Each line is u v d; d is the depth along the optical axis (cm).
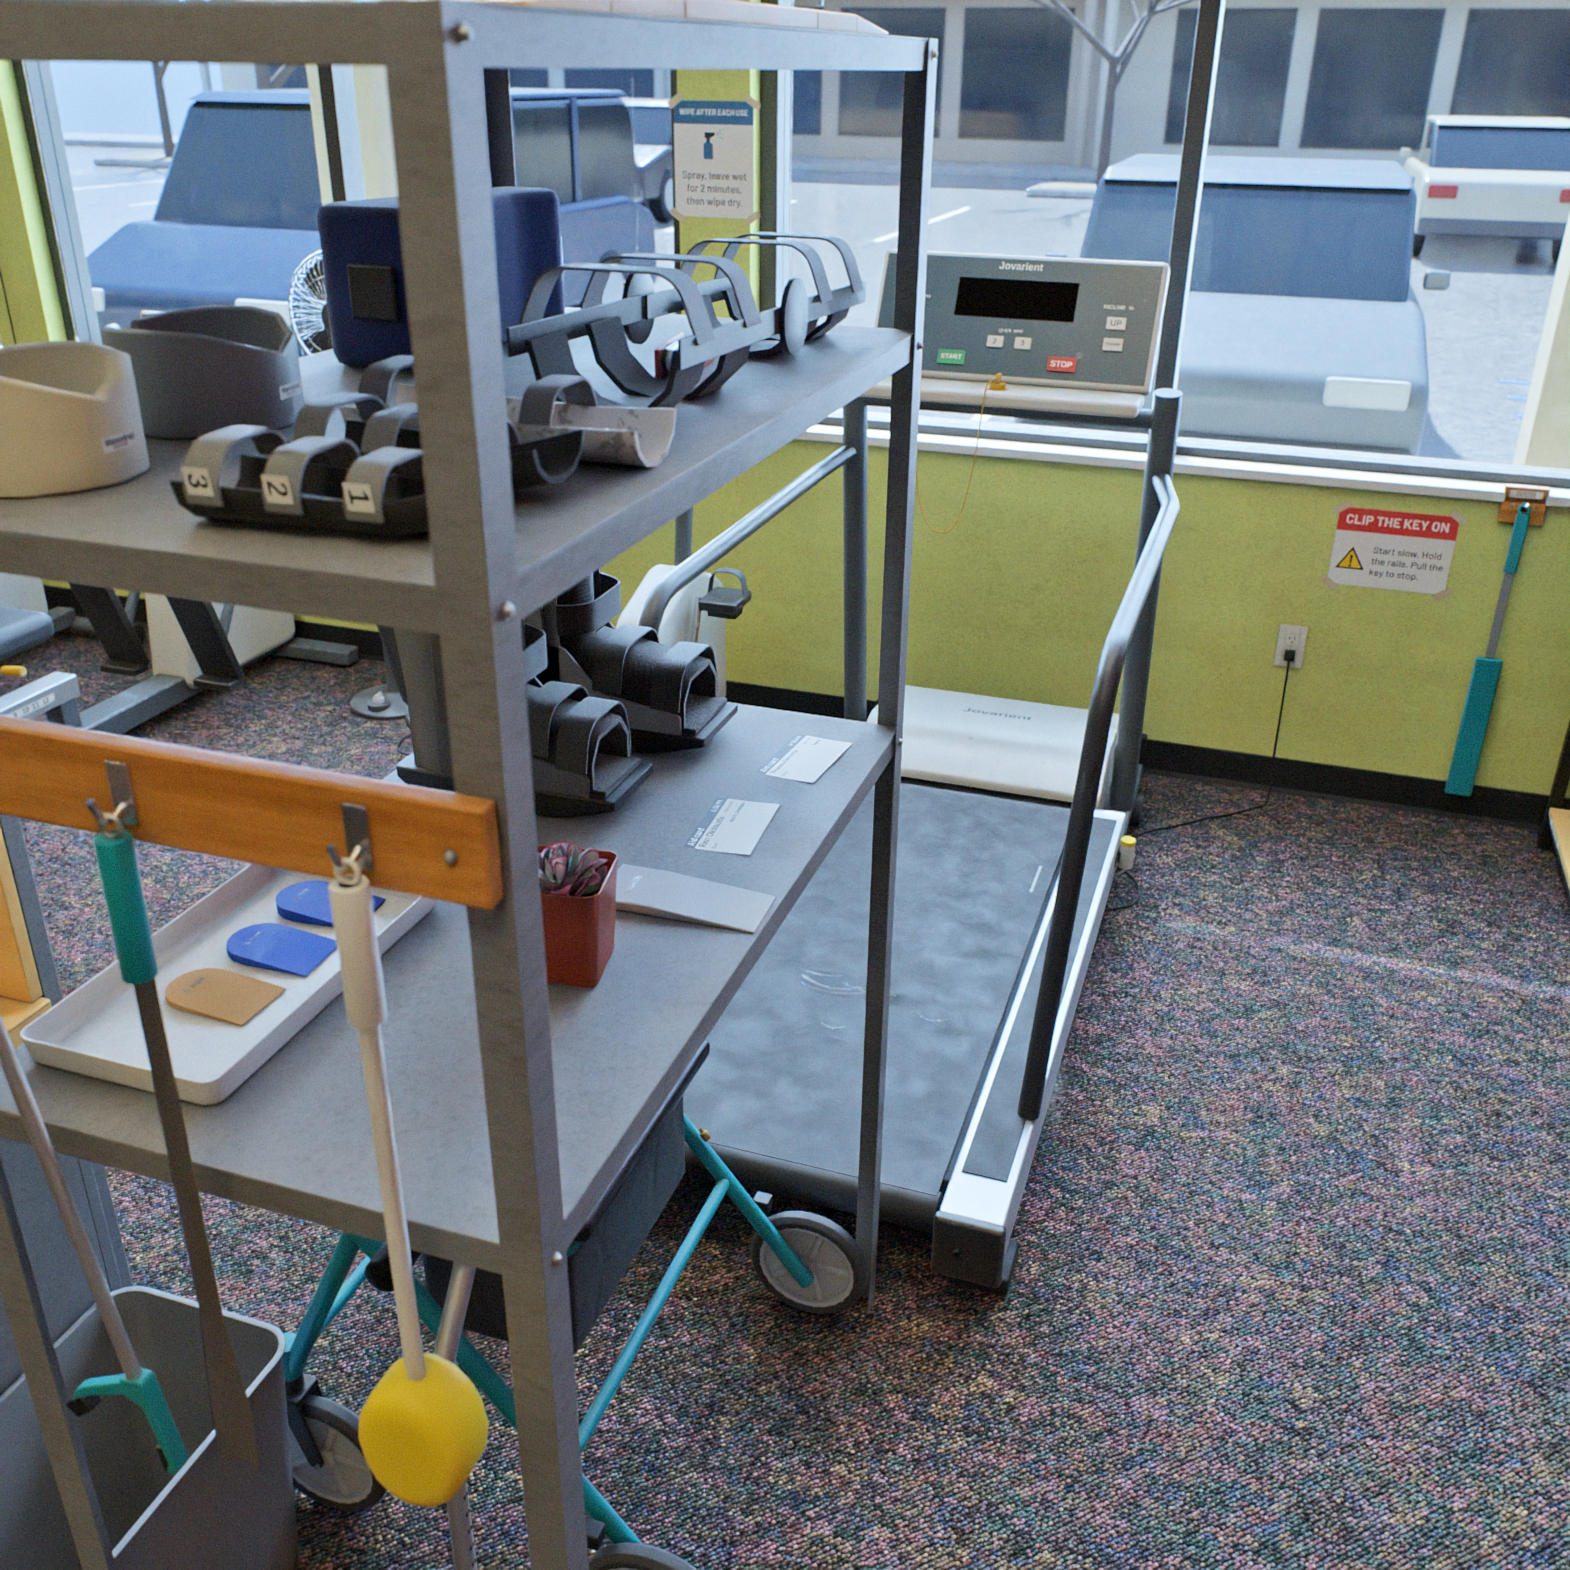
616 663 180.0
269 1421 177.6
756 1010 277.5
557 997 135.7
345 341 143.5
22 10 78.7
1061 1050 277.4
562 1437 114.9
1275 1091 285.5
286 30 74.4
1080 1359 225.6
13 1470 172.7
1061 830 344.5
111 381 104.3
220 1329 116.0
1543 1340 230.1
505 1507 201.4
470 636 85.6
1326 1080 288.8
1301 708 393.2
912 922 306.7
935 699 388.2
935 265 323.2
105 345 117.1
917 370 170.9
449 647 86.4
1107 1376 222.8
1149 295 309.9
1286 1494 204.6
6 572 95.7
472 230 76.6
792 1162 239.3
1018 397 307.9
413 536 94.2
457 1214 110.0
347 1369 222.2
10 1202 130.2
